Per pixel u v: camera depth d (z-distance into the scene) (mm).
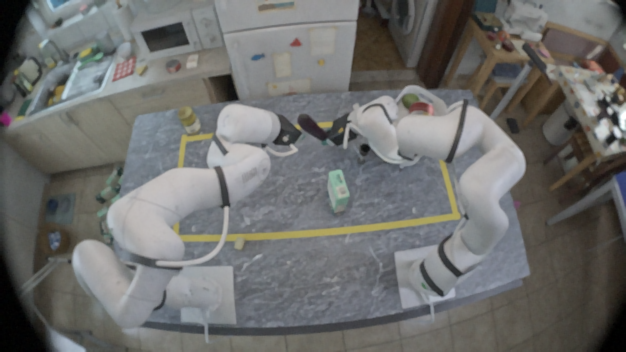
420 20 1994
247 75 1313
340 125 924
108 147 1700
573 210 1511
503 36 1635
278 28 1106
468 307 1584
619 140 1327
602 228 1778
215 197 493
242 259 956
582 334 1362
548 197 1933
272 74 1334
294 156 1140
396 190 1083
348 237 1001
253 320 861
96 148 1677
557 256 1701
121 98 1340
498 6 1703
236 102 1257
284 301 896
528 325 1480
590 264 1638
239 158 555
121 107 1401
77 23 1292
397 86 2377
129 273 381
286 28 1111
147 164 1111
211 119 1215
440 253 564
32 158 1564
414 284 905
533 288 1605
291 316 873
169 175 456
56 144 1514
